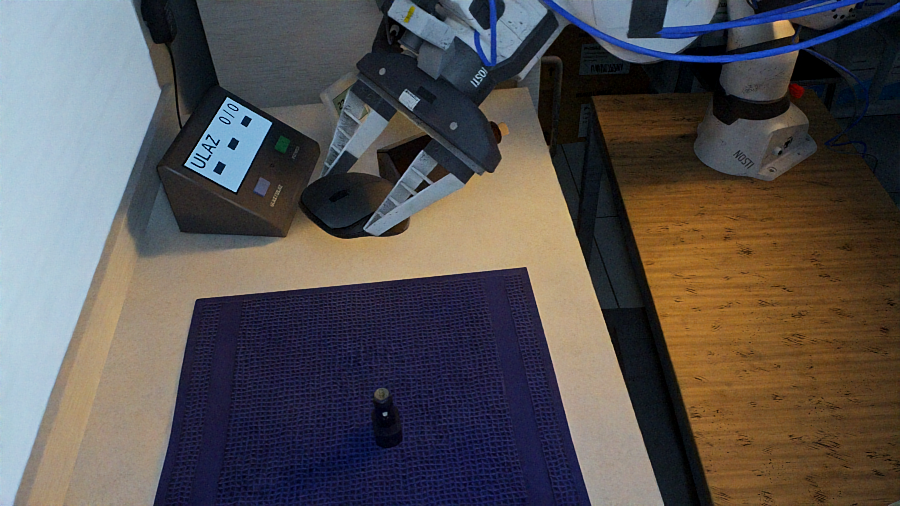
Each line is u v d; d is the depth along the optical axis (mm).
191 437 761
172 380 820
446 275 924
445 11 548
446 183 545
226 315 886
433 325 865
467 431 758
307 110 1219
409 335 855
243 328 870
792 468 859
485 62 539
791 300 1052
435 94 554
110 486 725
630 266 2206
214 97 1039
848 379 948
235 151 1000
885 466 855
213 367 828
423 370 817
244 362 832
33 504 657
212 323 877
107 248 894
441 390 797
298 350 843
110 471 738
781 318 1028
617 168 1290
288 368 824
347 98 598
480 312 877
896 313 1028
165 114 1131
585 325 861
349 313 882
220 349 847
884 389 935
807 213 1189
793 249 1129
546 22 534
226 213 961
